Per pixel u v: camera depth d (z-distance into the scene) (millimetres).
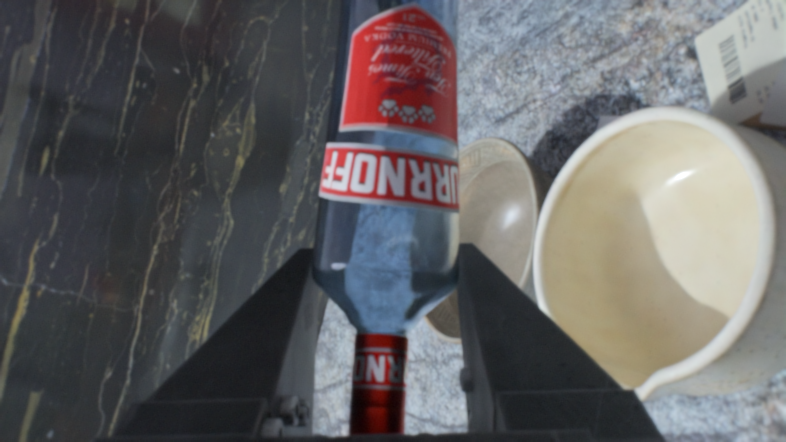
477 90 538
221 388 121
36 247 587
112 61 589
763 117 302
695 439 305
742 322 223
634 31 393
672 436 316
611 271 340
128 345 638
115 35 586
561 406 108
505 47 514
